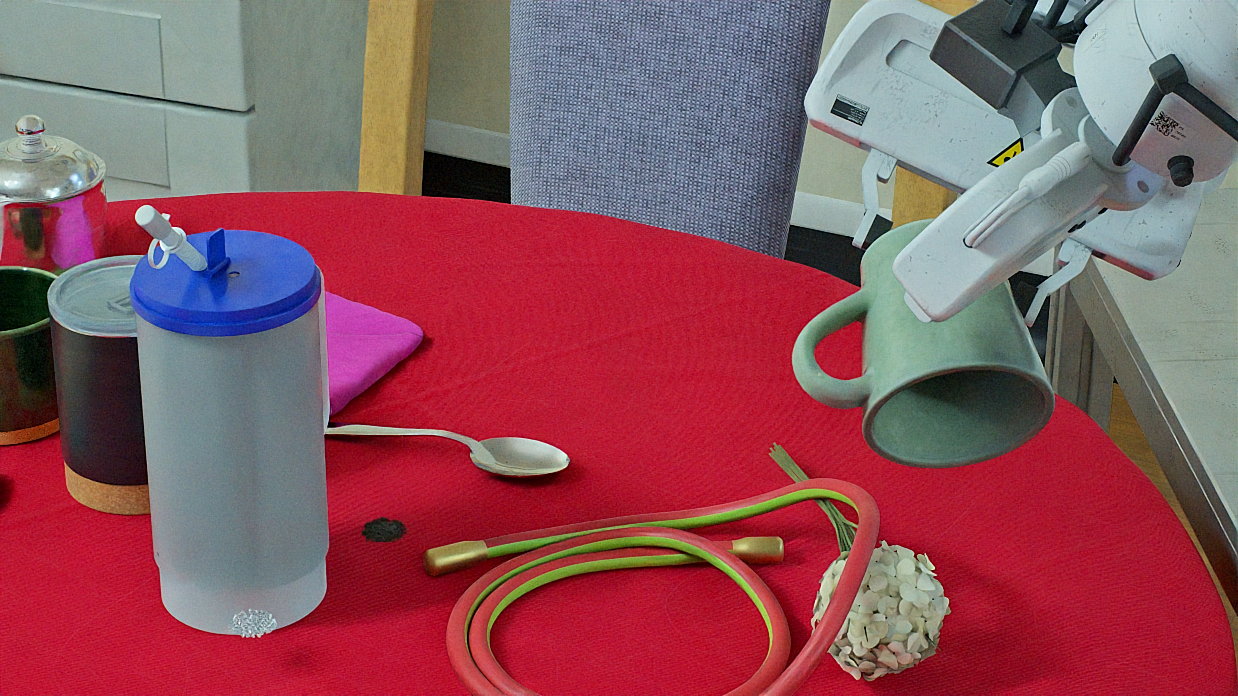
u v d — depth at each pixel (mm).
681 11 2257
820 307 2042
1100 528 1807
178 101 3227
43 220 1993
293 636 1700
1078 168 1376
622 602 1733
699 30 2256
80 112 3270
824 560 1774
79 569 1756
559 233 2133
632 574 1759
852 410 1925
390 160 2374
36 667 1671
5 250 2003
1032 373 1502
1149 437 1993
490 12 3698
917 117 1568
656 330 2012
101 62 3234
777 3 2238
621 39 2277
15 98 3289
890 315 1525
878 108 1569
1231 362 1980
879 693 1659
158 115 3240
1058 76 1444
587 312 2033
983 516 1817
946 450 1565
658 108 2279
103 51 3227
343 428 1887
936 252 1389
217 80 3197
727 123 2267
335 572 1757
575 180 2317
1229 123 1329
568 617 1720
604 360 1977
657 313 2033
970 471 1862
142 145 3263
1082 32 1401
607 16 2277
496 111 3754
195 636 1699
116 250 2102
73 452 1802
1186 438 1903
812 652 1599
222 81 3196
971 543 1791
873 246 1561
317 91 3374
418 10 2340
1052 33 1508
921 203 2244
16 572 1753
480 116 3766
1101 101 1372
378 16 2349
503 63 3721
